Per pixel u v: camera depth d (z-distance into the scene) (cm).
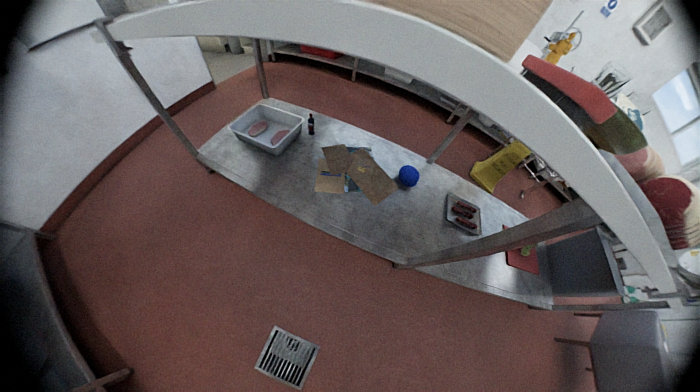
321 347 57.3
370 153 96.5
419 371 56.0
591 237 59.3
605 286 40.3
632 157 11.9
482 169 129.8
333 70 199.9
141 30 10.5
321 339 59.4
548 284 72.6
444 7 8.6
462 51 7.4
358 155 93.6
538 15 5.8
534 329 70.9
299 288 69.9
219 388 35.9
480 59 7.2
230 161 75.0
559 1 55.6
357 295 73.5
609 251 51.6
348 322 65.8
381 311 71.0
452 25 9.5
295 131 86.2
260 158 79.8
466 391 49.7
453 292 81.3
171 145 91.3
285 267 73.5
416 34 7.7
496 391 48.5
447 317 73.0
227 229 75.2
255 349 50.2
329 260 80.1
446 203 89.4
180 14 8.8
